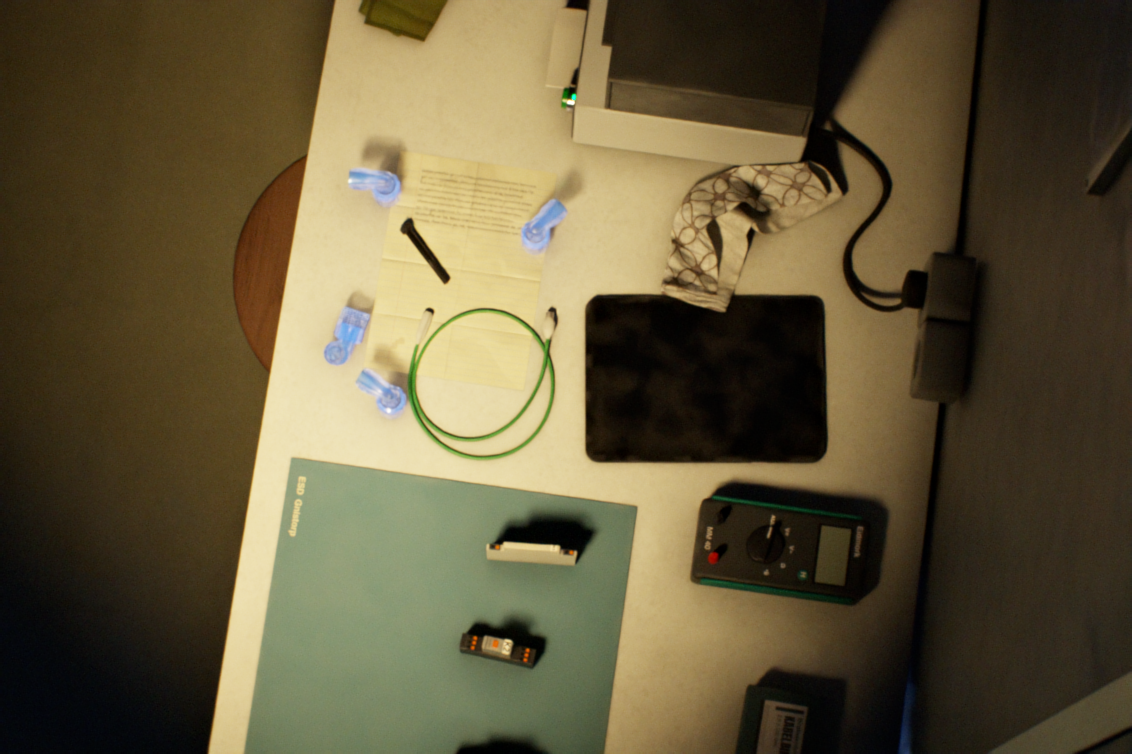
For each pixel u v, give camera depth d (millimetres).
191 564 3675
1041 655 2030
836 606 2767
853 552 2738
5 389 3727
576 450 2801
